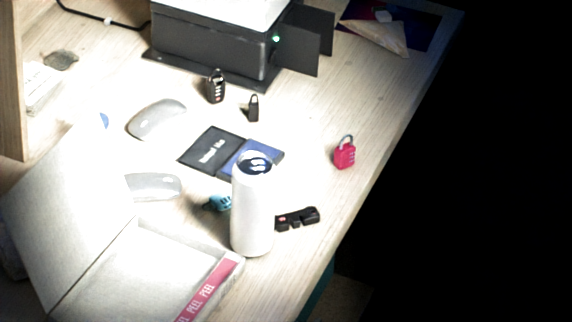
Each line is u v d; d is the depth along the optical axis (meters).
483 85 4.093
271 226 2.144
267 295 2.109
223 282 2.090
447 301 3.418
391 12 2.698
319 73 2.537
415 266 3.504
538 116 3.997
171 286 2.107
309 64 2.507
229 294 2.106
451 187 3.740
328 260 2.213
